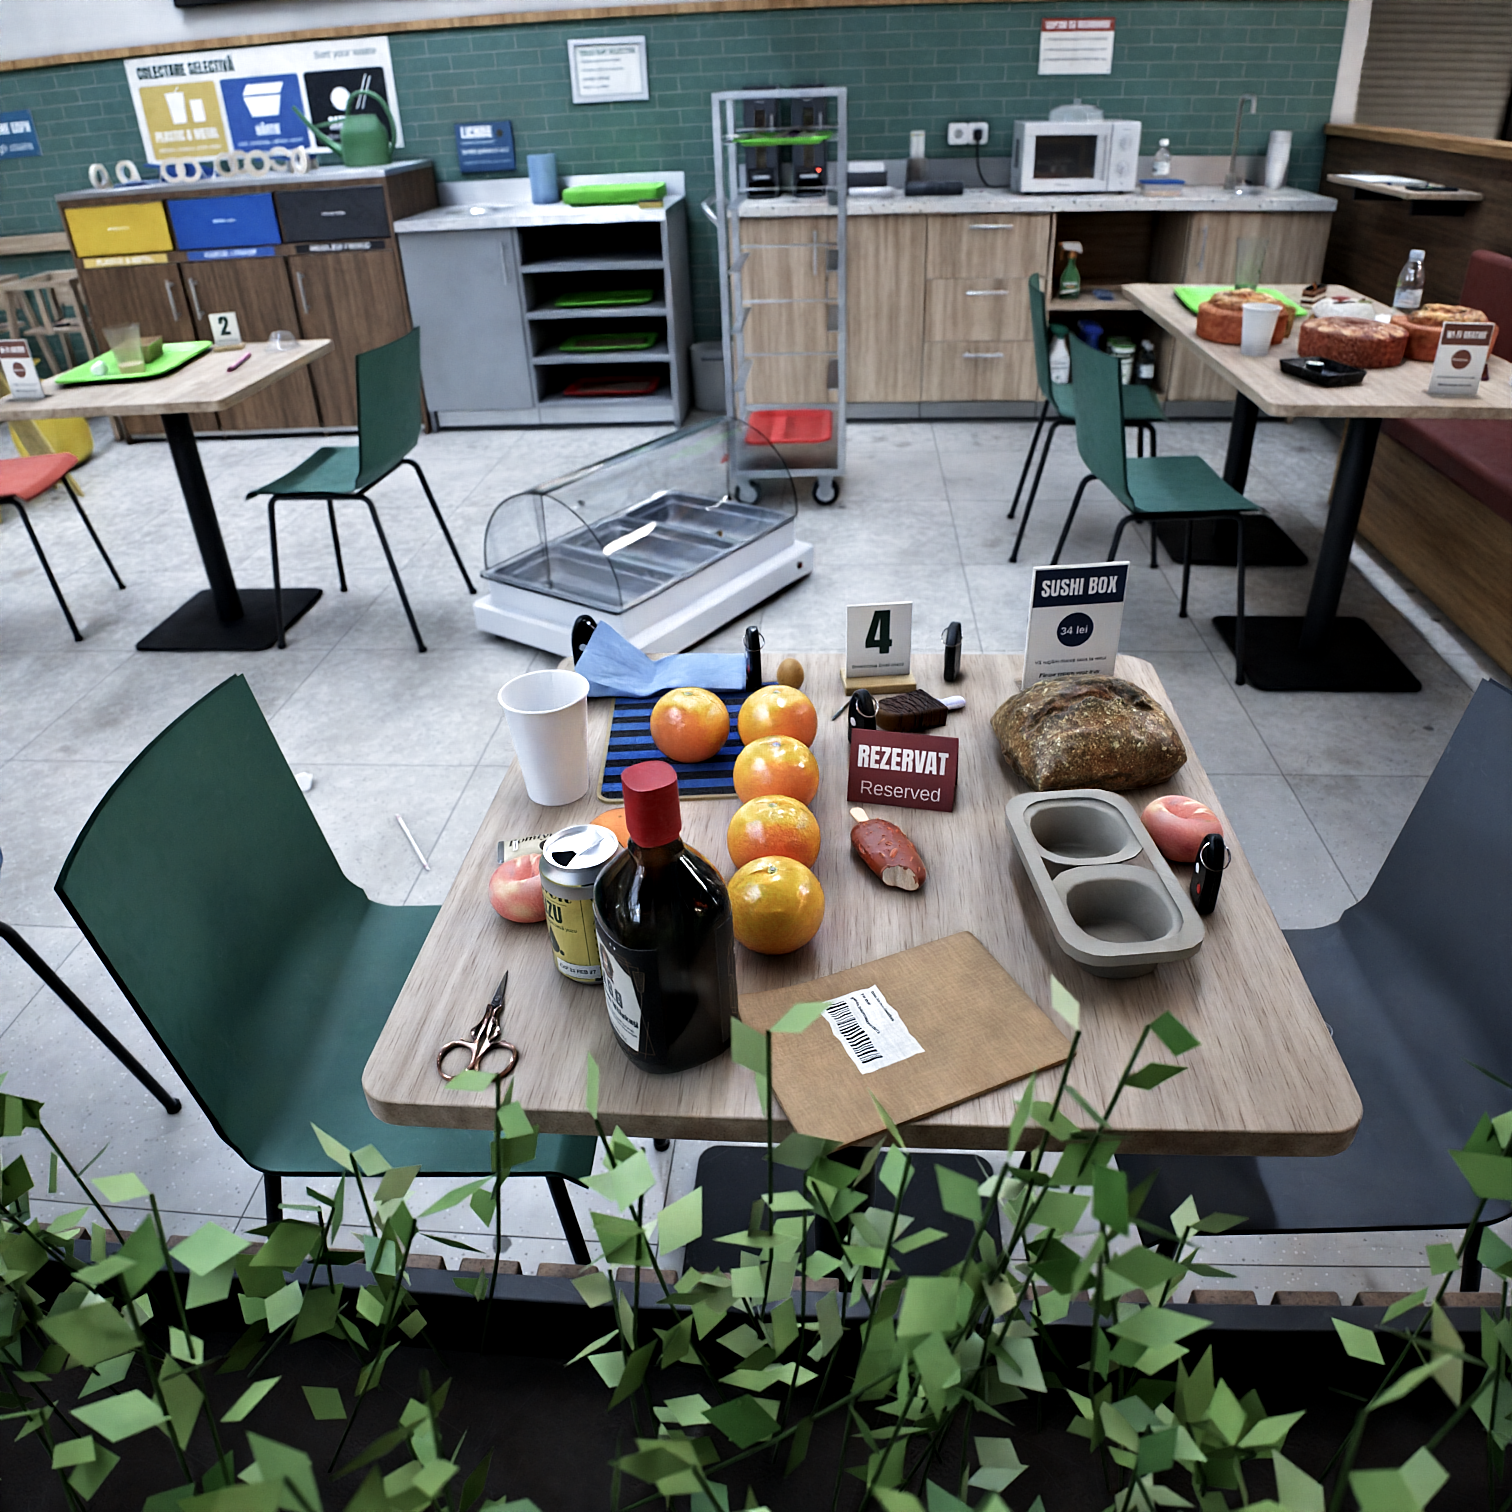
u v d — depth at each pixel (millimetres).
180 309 4799
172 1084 1762
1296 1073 763
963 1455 565
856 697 1119
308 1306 598
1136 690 1065
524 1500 423
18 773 2610
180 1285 690
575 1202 1556
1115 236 4886
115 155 5023
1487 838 1104
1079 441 2711
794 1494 617
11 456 5094
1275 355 2615
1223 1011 817
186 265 4697
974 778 1097
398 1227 537
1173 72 4545
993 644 2996
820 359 4716
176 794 1114
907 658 1251
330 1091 1161
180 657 3122
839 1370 677
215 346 3149
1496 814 1094
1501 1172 468
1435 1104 1077
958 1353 551
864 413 4870
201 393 2688
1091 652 1218
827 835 1026
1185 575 3018
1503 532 2772
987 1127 739
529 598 2986
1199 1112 739
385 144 4730
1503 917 1075
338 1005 1267
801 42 4604
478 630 3192
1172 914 849
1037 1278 541
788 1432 535
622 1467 399
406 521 4018
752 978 868
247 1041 1150
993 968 861
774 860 877
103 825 992
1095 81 4589
